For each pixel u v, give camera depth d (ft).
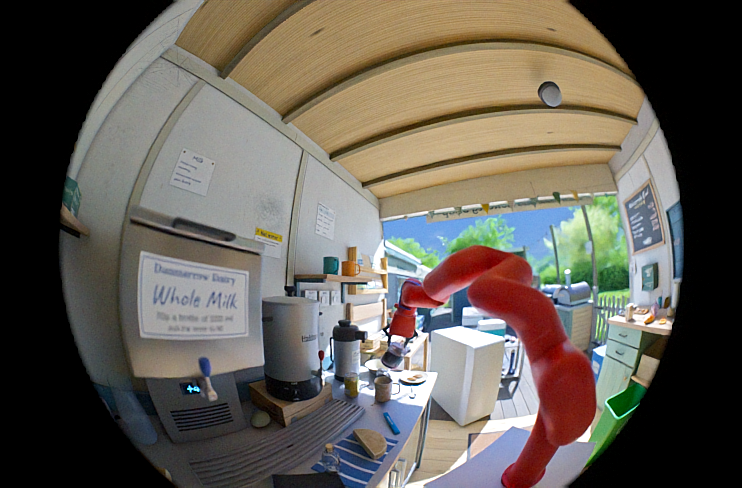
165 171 1.146
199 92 1.279
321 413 1.617
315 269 3.388
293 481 0.491
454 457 2.281
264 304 1.748
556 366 0.435
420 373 2.846
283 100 2.467
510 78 1.806
